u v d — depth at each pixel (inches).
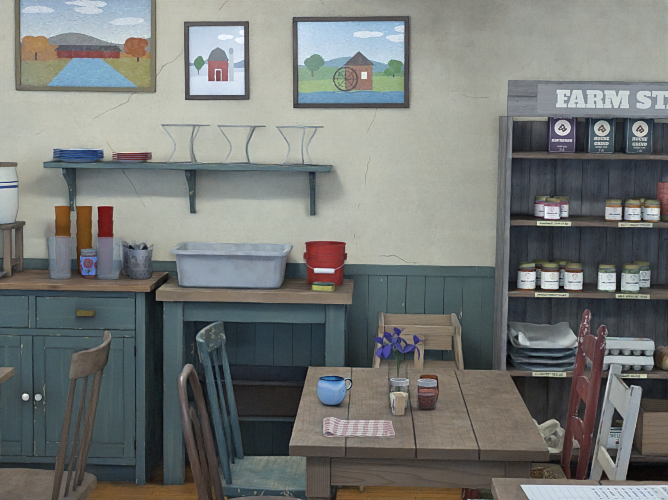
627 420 150.47
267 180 249.88
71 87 248.49
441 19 245.90
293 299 230.15
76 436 165.23
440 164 248.62
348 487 235.47
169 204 250.89
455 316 242.68
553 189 247.84
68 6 247.37
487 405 167.27
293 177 249.68
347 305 251.85
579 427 176.34
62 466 162.99
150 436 240.01
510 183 233.68
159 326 248.13
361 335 252.35
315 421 157.30
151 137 249.71
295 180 249.73
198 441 163.27
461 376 185.44
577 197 247.86
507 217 234.31
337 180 249.50
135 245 247.94
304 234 250.71
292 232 250.74
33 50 248.39
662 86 231.18
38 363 233.44
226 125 240.54
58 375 233.76
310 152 249.11
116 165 240.95
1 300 232.49
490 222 249.45
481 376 185.65
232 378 248.94
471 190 248.94
